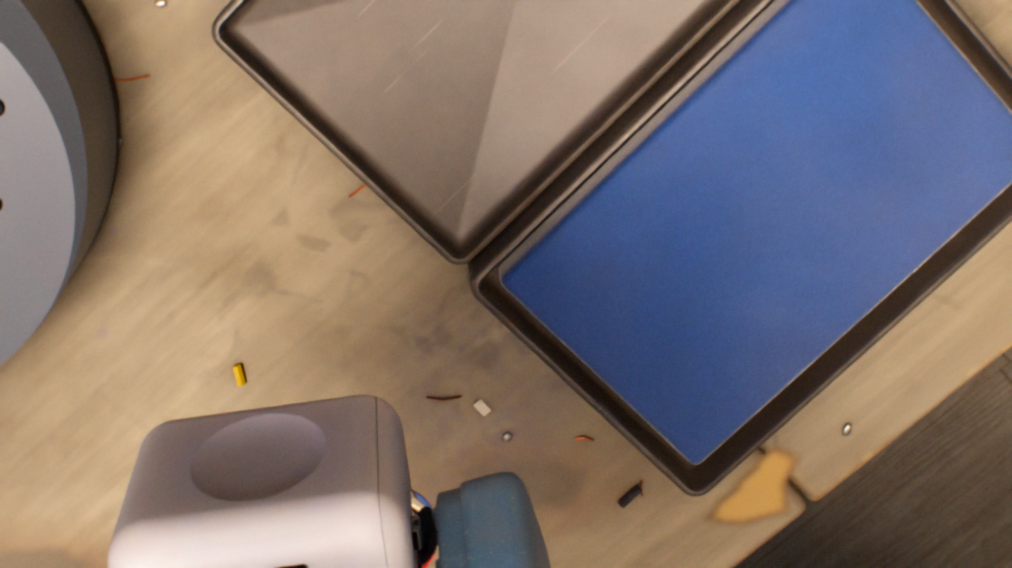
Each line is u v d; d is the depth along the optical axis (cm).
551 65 29.5
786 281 30.2
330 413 17.4
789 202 29.6
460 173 30.1
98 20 28.9
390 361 31.7
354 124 29.6
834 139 29.2
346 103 29.5
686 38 29.0
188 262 30.7
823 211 29.7
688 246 29.8
